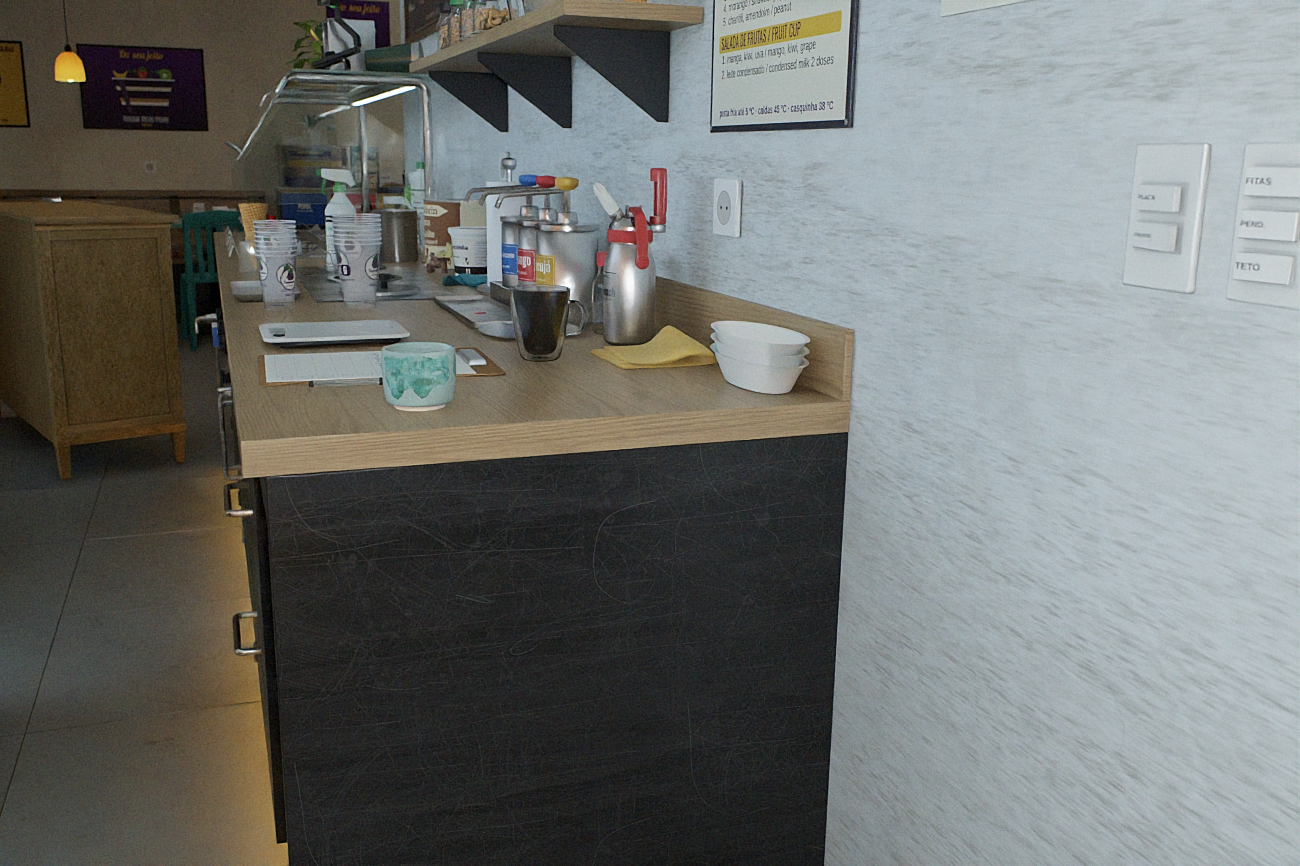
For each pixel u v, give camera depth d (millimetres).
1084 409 1053
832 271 1464
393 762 1326
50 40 7872
